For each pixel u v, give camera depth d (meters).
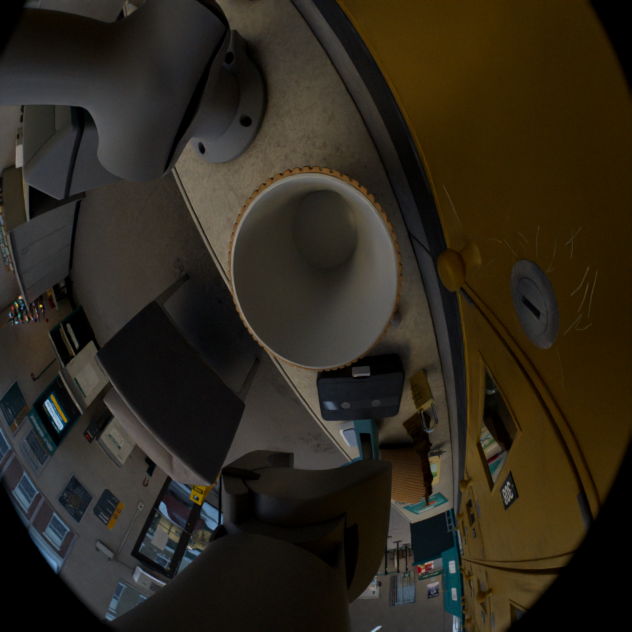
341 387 0.234
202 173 0.214
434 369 0.245
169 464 0.800
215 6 0.075
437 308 0.180
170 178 0.962
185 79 0.090
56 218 0.871
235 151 0.190
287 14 0.146
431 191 0.098
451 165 0.065
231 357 1.278
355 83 0.135
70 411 1.097
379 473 0.088
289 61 0.164
